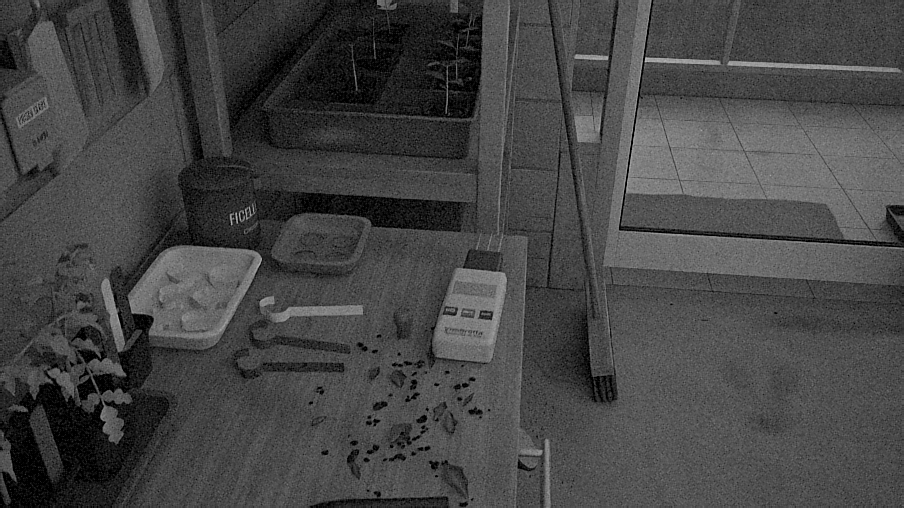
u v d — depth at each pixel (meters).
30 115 0.723
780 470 1.857
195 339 0.910
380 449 0.809
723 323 2.328
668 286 2.484
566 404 2.033
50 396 0.772
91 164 0.948
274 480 0.773
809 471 1.856
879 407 2.040
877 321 2.346
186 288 1.035
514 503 0.754
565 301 2.410
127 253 1.049
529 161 2.245
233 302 0.966
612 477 1.832
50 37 0.807
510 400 0.871
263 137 1.298
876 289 2.485
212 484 0.768
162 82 1.121
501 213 1.834
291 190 1.243
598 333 2.079
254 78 1.490
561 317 2.342
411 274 1.076
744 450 1.908
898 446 1.927
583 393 2.068
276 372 0.905
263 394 0.875
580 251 2.382
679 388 2.089
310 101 1.297
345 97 1.297
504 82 1.114
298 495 0.758
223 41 1.329
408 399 0.867
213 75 1.154
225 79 1.348
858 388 2.099
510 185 2.291
